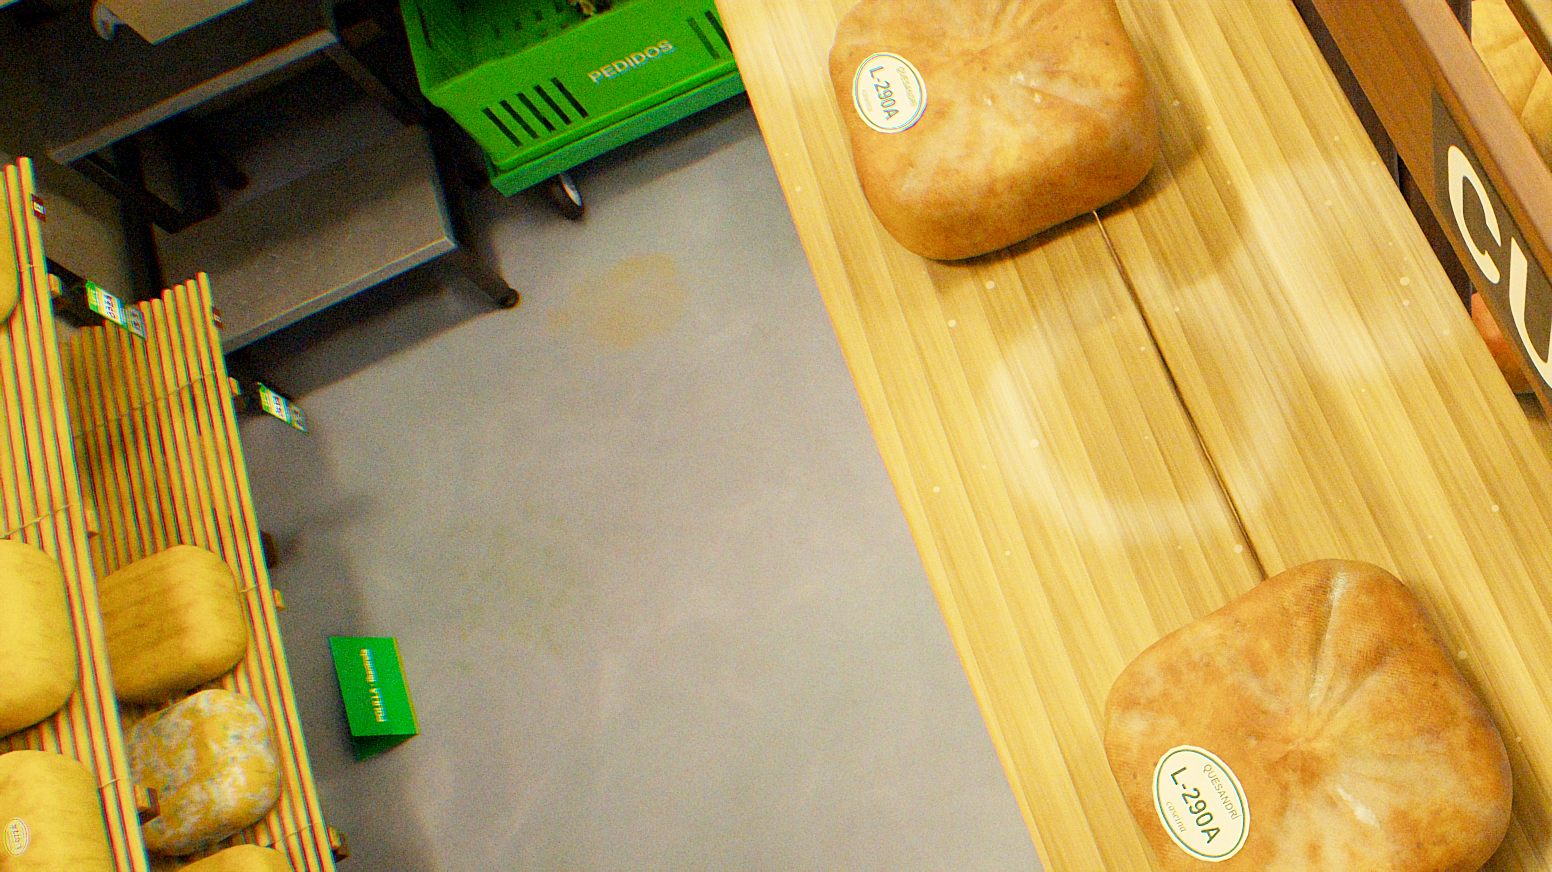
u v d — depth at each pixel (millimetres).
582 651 2278
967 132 595
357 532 2334
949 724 2252
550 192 2425
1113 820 564
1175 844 511
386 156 2296
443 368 2424
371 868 2171
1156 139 631
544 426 2393
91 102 2074
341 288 2227
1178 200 644
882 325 625
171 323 1996
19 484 1587
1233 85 662
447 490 2358
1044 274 633
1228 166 650
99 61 2097
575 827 2196
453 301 2463
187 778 1724
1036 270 633
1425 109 493
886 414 613
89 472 1932
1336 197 645
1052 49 607
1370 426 613
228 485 1921
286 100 2590
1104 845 561
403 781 2212
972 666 581
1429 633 538
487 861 2178
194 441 1941
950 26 613
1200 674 527
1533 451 611
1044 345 623
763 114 657
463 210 2389
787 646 2285
